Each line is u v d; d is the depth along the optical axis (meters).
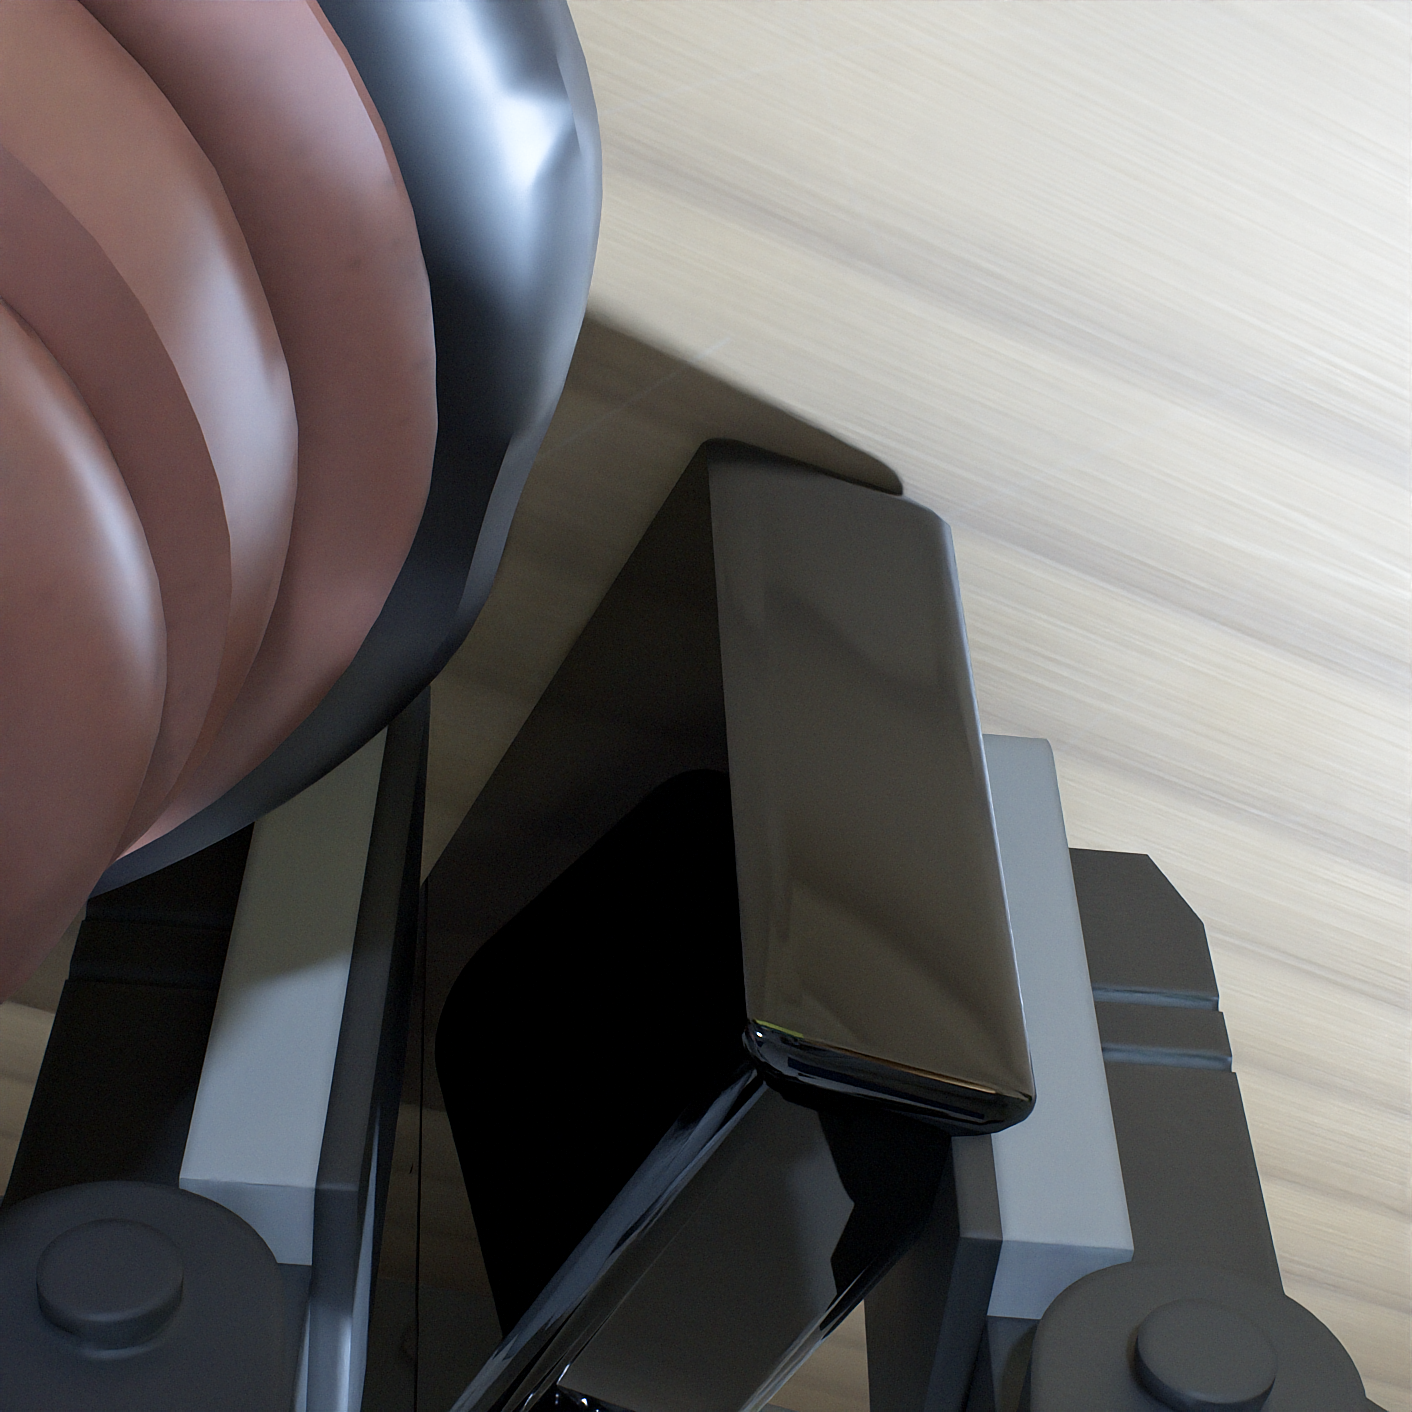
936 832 0.127
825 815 0.124
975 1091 0.118
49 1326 0.103
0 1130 0.177
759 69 0.126
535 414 0.092
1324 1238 0.192
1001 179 0.130
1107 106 0.128
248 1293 0.105
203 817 0.103
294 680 0.096
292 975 0.122
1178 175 0.131
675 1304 0.125
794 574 0.134
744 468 0.137
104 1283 0.103
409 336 0.086
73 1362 0.102
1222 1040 0.131
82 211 0.072
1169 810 0.161
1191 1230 0.121
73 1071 0.121
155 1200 0.109
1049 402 0.140
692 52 0.125
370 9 0.079
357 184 0.082
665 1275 0.124
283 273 0.083
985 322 0.136
